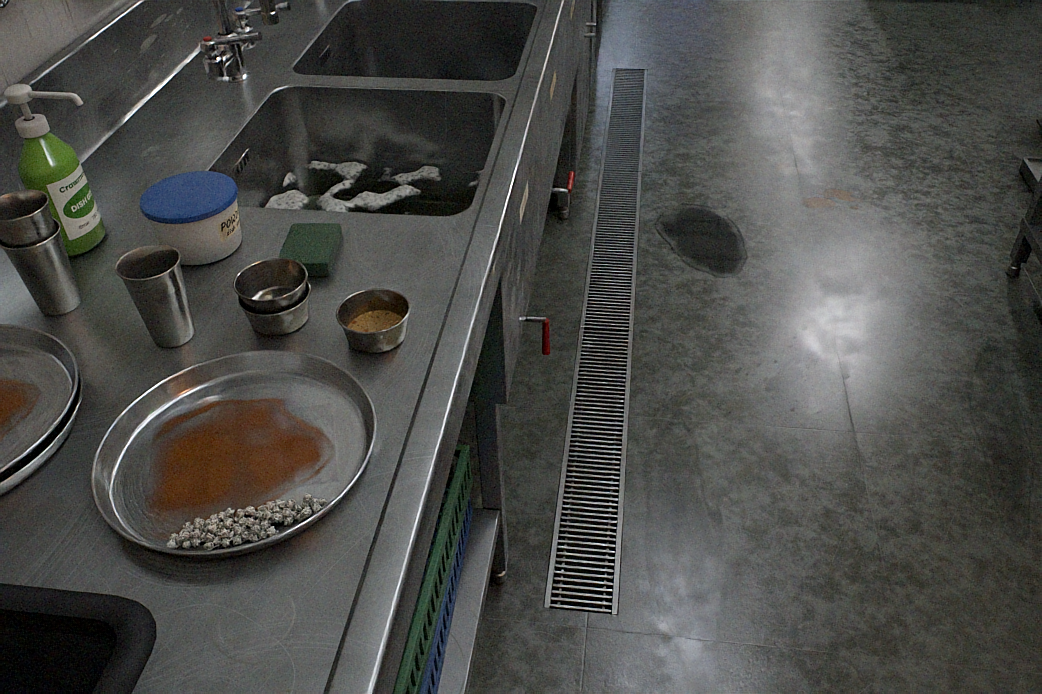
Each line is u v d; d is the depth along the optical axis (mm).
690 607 1750
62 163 1146
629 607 1753
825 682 1623
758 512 1929
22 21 1315
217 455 920
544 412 2184
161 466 910
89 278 1175
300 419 958
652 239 2769
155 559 821
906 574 1798
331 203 1600
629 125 3383
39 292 1084
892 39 3980
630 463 2048
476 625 1454
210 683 724
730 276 2607
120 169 1406
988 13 4200
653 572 1816
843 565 1818
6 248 1035
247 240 1238
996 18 4148
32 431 932
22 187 1305
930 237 2742
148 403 963
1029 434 2090
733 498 1961
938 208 2871
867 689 1610
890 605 1744
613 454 2081
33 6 1336
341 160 1732
